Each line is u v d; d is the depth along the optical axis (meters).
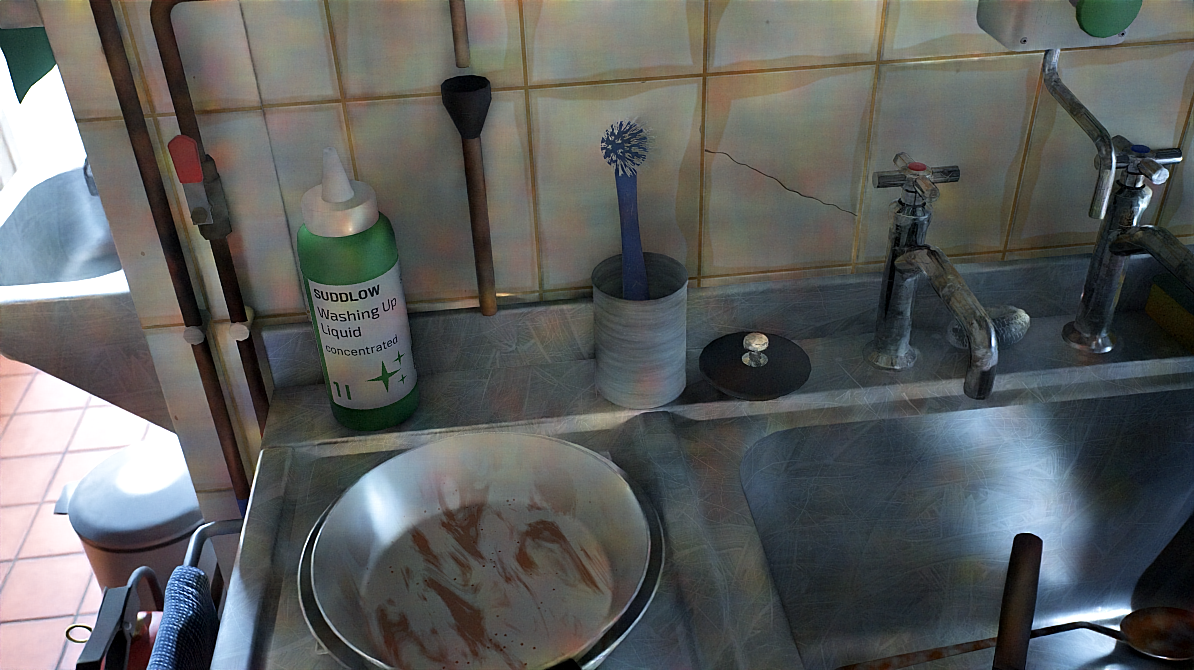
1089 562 1.098
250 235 0.940
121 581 1.623
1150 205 1.038
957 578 1.088
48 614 1.933
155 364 1.001
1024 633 0.945
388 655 0.735
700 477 0.896
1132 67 0.954
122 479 1.647
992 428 0.983
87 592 1.976
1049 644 1.098
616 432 0.949
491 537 0.826
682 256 1.007
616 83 0.907
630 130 0.908
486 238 0.931
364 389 0.912
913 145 0.971
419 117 0.901
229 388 1.028
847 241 1.020
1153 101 0.976
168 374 1.009
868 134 0.962
